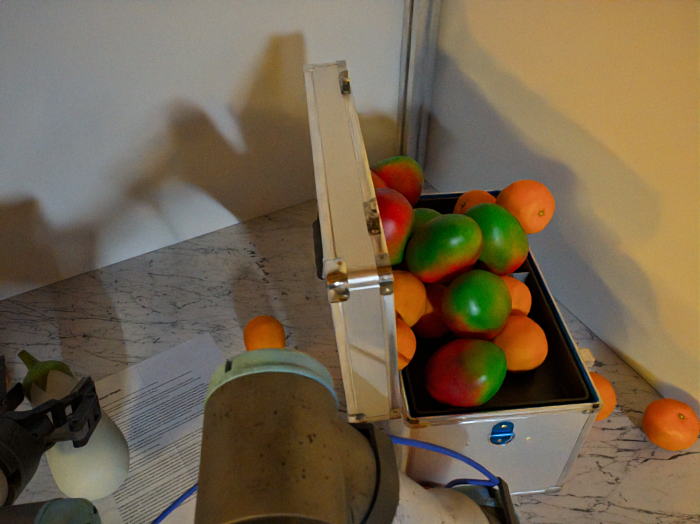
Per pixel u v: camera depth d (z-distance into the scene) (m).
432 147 1.064
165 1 0.761
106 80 0.784
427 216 0.673
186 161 0.911
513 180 0.900
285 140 0.975
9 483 0.503
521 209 0.661
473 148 0.960
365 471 0.335
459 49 0.910
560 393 0.628
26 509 0.405
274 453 0.293
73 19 0.723
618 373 0.806
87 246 0.918
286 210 1.056
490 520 0.441
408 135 1.044
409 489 0.381
